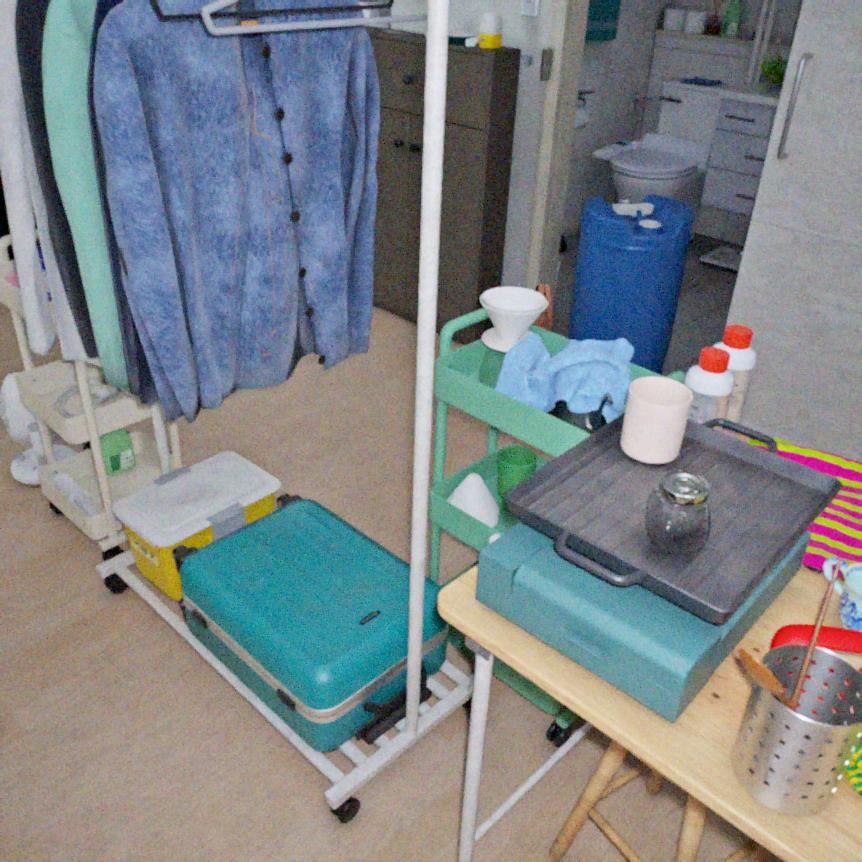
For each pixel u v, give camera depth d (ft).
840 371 8.197
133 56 3.726
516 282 10.919
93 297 4.630
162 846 4.997
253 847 5.009
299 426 9.117
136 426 9.012
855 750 2.819
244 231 4.424
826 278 7.979
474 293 10.400
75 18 3.978
